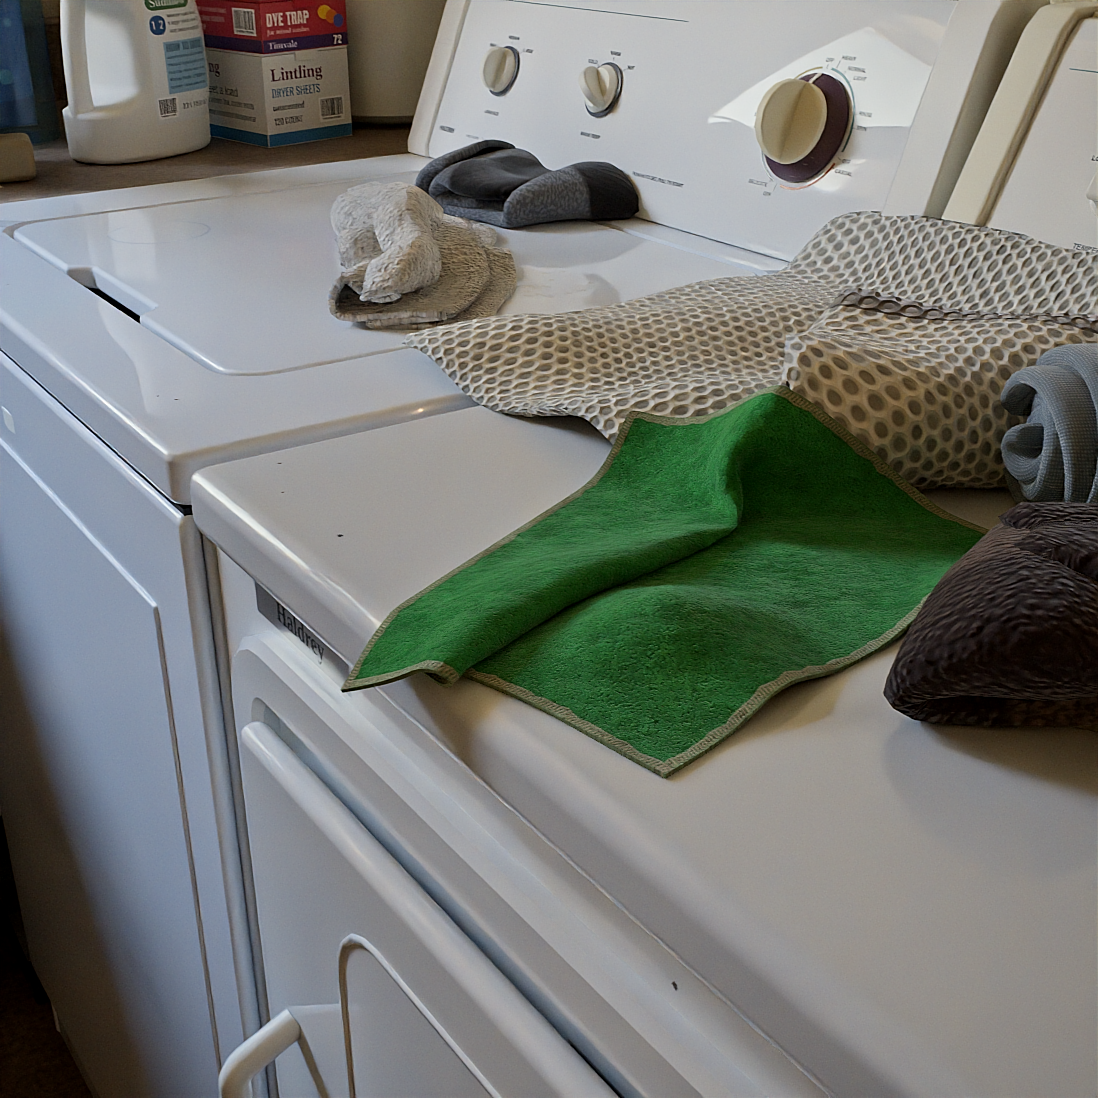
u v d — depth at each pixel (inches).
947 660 18.73
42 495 38.87
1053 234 35.35
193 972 37.48
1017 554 19.69
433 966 22.35
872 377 25.73
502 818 21.39
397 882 23.49
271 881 28.35
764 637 21.12
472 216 47.47
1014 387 25.22
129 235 46.52
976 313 27.83
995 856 17.08
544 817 19.21
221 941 34.72
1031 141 36.40
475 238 40.86
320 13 61.43
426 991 22.84
